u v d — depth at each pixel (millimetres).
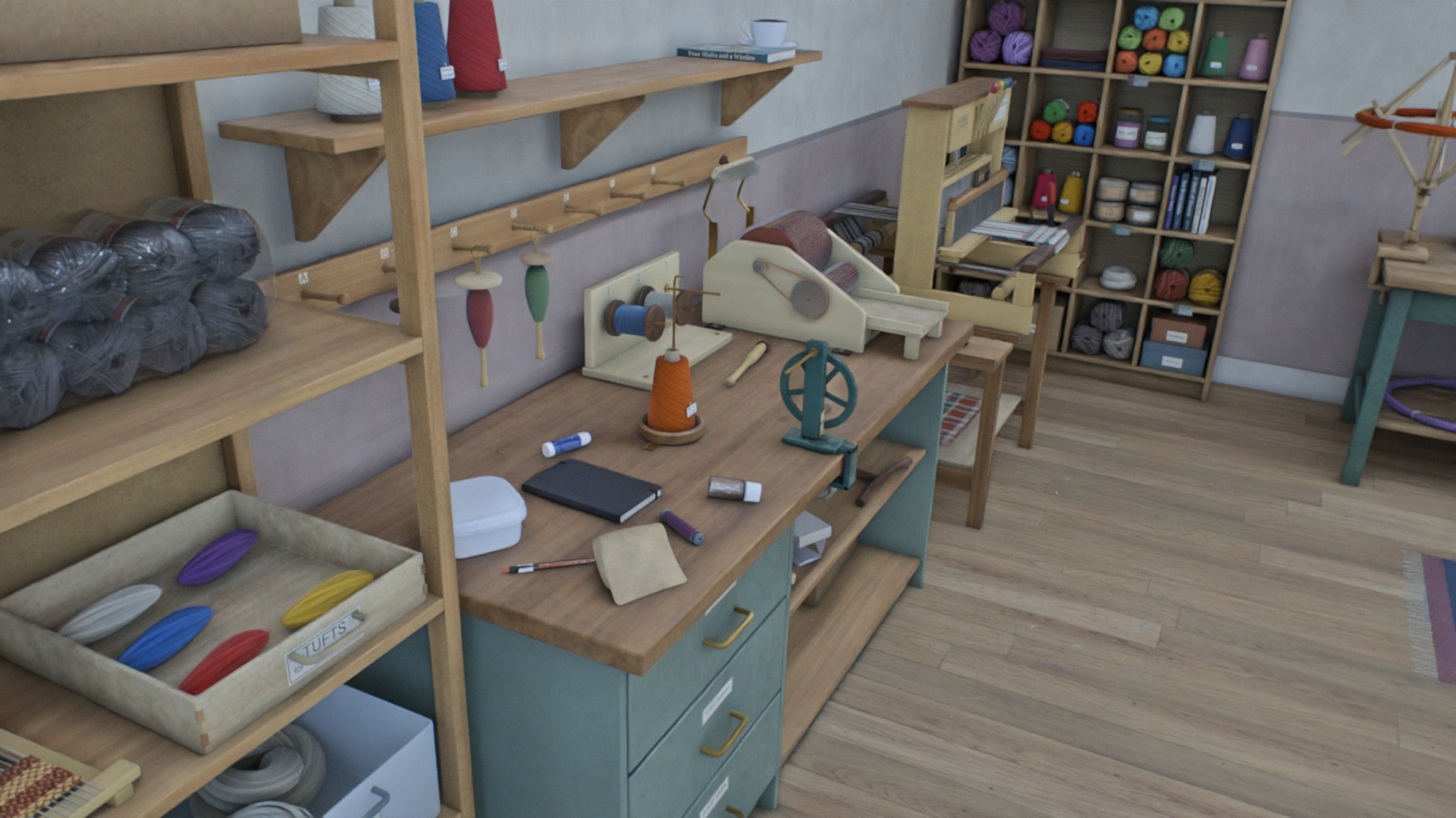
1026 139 4499
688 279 2898
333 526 1530
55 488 969
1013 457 3961
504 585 1628
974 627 2962
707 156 2772
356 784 1693
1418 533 3519
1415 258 3692
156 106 1421
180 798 1165
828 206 3689
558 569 1674
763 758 2175
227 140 1561
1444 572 3292
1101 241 4734
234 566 1548
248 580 1516
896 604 3055
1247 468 3931
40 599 1382
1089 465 3917
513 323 2252
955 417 3767
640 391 2340
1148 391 4597
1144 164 4550
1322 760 2509
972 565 3259
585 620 1551
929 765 2457
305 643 1305
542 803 1714
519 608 1574
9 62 923
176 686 1301
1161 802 2371
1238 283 4551
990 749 2512
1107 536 3444
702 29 2695
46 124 1301
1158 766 2476
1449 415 3846
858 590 2935
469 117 1649
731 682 1929
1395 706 2699
